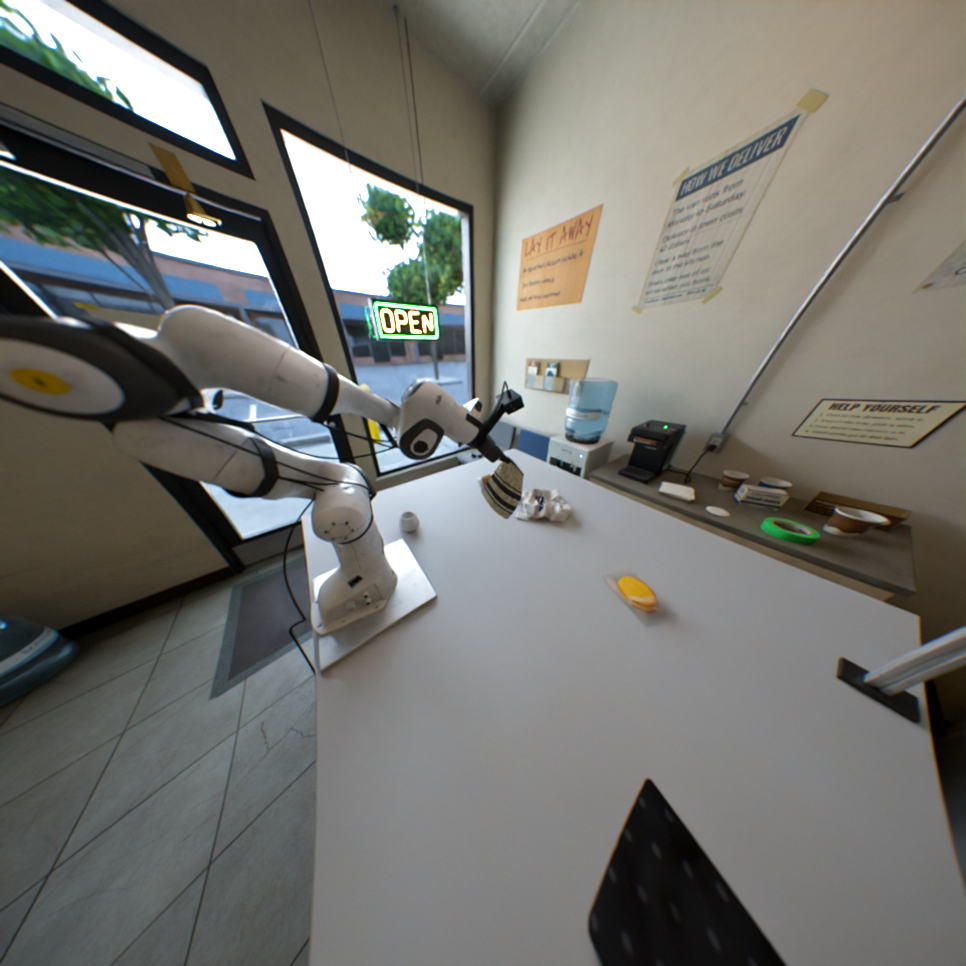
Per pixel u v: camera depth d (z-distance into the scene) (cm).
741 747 49.8
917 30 94.6
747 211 115.0
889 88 96.9
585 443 161.3
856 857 43.7
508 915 37.5
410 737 48.7
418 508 111.0
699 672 58.2
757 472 131.0
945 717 124.7
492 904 37.9
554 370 196.7
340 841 41.5
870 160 99.2
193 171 126.2
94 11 113.2
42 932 96.4
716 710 53.4
